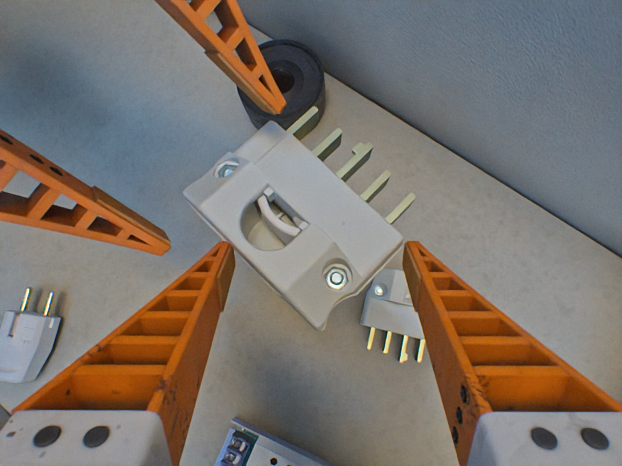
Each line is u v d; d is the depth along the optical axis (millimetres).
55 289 361
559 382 97
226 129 382
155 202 372
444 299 126
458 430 100
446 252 348
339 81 385
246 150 160
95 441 81
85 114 394
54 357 350
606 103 226
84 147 387
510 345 106
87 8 417
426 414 324
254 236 170
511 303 336
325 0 303
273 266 133
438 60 281
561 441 81
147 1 415
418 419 323
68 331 353
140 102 393
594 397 91
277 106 135
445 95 308
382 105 378
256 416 331
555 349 327
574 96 236
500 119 292
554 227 346
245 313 347
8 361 321
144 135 386
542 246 344
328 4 305
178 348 105
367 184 363
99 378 98
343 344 338
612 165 262
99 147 386
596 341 327
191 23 114
